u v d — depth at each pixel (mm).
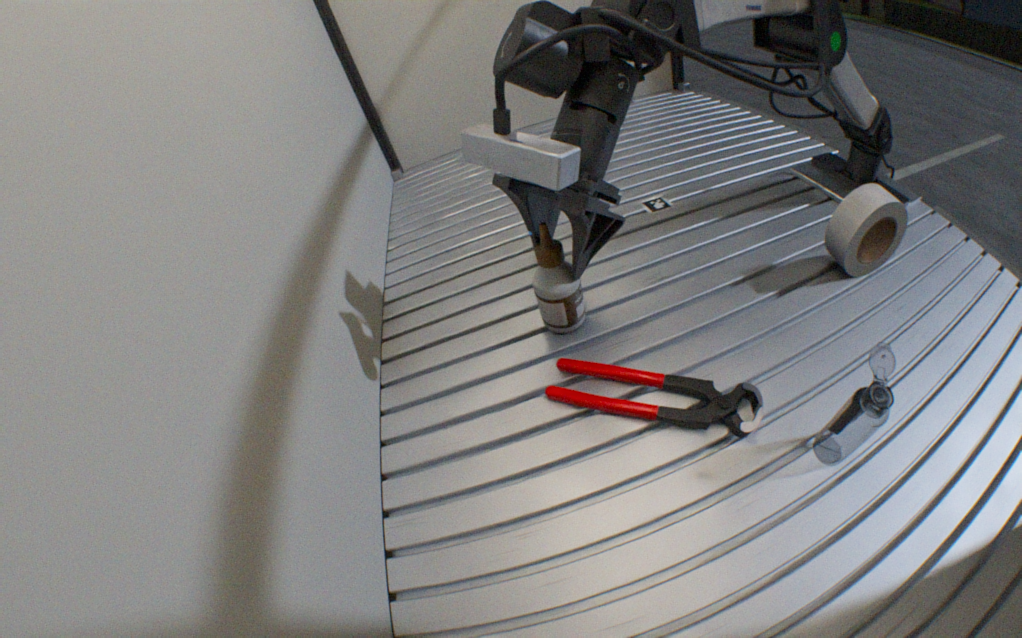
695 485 263
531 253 546
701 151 647
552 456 321
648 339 381
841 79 281
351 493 286
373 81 824
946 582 105
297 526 204
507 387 389
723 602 198
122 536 86
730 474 258
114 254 129
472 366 423
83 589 54
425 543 292
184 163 198
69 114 92
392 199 871
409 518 310
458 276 564
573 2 776
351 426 335
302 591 175
